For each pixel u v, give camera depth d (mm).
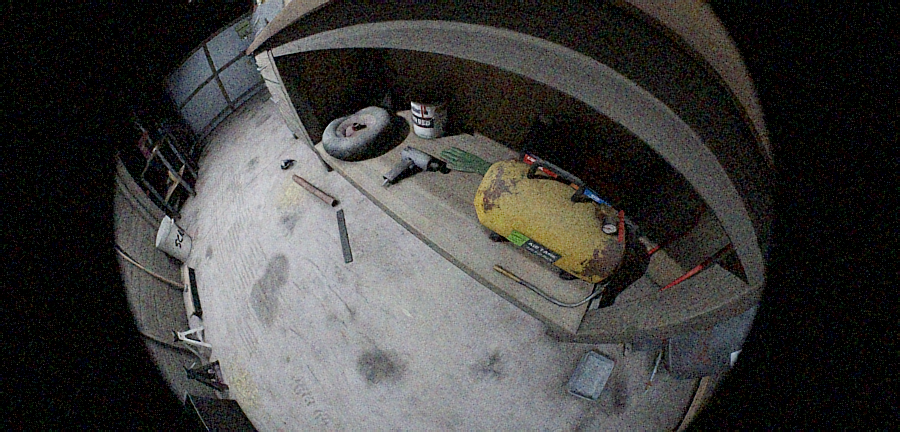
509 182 469
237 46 1496
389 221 932
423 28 155
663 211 489
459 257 607
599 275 396
